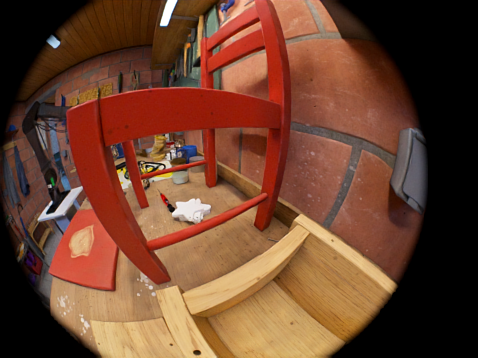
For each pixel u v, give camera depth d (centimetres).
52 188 19.5
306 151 19.3
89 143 5.3
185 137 93.9
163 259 18.5
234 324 7.6
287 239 8.1
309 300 6.6
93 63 59.9
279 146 16.6
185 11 20.7
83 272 9.2
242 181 37.5
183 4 15.3
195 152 61.2
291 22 7.8
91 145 5.4
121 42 59.4
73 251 11.8
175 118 8.5
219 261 18.7
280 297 10.1
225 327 7.3
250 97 11.2
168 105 7.8
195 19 27.8
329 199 16.1
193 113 9.1
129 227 8.8
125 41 61.2
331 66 8.3
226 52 18.8
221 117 10.4
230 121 11.1
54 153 317.0
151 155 70.9
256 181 34.6
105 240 18.2
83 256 12.3
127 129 6.9
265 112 13.1
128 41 63.9
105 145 6.4
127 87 104.6
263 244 21.2
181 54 54.3
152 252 12.7
